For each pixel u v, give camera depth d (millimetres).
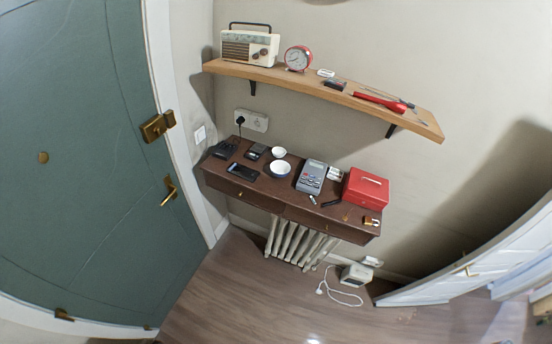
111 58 389
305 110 845
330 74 633
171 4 464
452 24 382
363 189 807
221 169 902
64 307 343
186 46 640
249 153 972
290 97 829
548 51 191
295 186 884
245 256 1671
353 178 847
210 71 647
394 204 992
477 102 498
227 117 1036
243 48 610
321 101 788
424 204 907
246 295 1422
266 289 1481
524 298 1117
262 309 1353
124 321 695
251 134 1054
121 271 670
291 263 1675
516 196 592
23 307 164
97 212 516
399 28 482
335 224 817
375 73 626
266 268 1617
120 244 650
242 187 889
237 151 1001
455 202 809
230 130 1092
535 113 357
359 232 795
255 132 1035
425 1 377
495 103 455
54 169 329
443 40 435
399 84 613
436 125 535
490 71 402
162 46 526
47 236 317
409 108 585
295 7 561
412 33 473
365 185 825
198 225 1323
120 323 662
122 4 316
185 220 1135
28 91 194
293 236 1630
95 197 498
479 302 1288
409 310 1356
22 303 168
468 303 1311
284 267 1641
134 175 660
